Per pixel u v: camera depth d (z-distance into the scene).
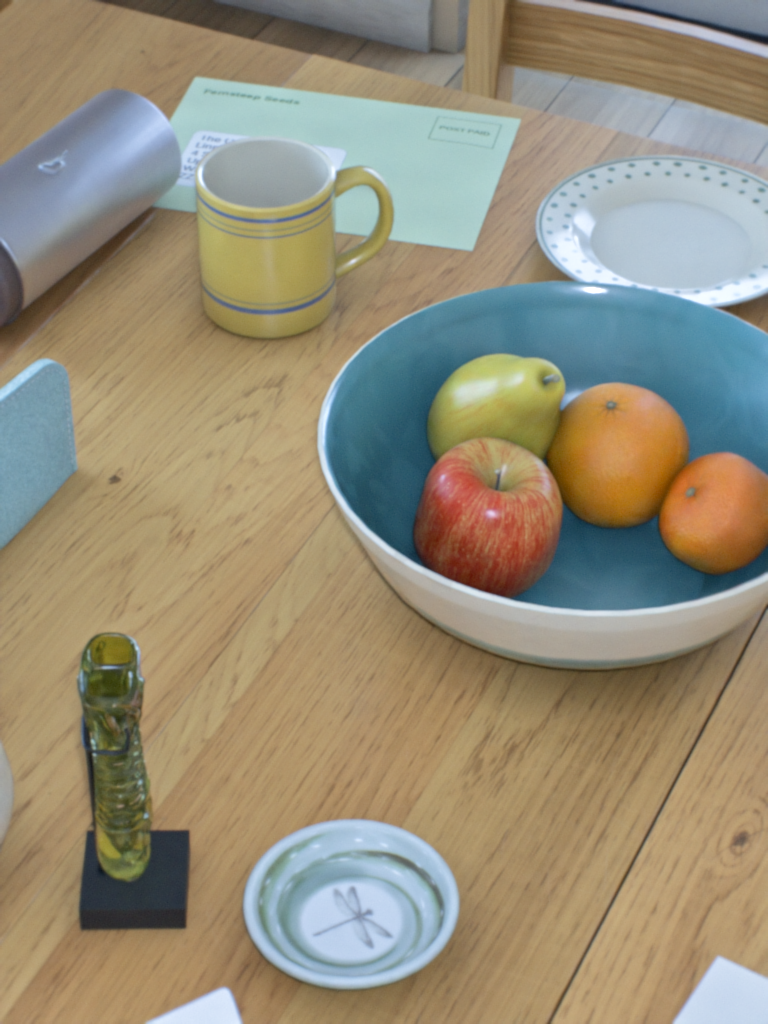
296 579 1.279
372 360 1.279
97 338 1.440
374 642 1.242
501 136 1.617
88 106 1.499
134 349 1.432
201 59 1.692
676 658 1.236
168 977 1.076
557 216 1.518
